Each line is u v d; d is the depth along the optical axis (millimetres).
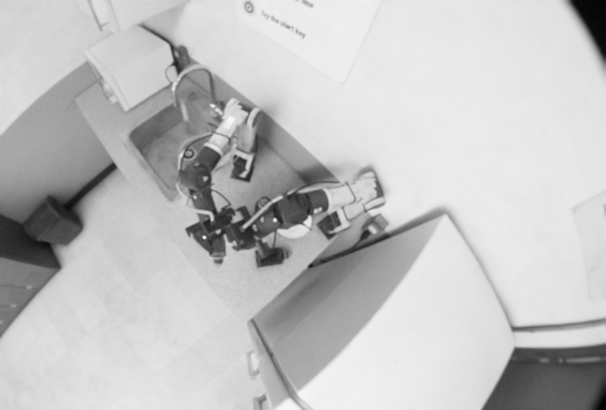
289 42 562
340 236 1144
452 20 208
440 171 470
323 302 748
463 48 232
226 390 1606
